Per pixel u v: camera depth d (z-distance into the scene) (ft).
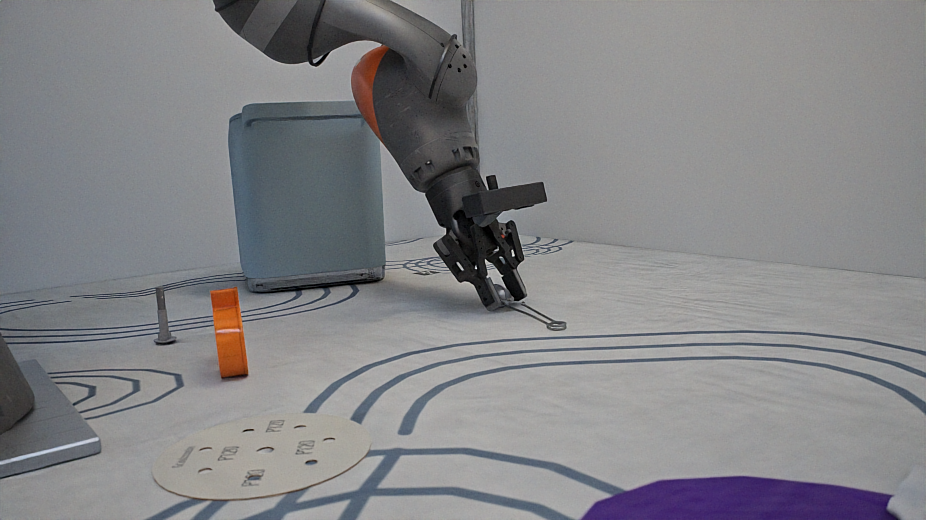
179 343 2.837
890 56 3.389
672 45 4.289
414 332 2.844
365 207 3.795
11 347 2.890
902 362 2.236
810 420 1.830
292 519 1.457
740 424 1.824
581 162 4.960
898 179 3.428
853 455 1.627
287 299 3.568
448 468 1.652
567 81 4.966
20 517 1.515
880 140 3.468
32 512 1.534
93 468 1.737
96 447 1.811
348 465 1.681
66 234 4.194
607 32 4.648
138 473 1.698
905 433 1.729
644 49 4.446
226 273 4.399
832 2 3.559
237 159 3.615
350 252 3.802
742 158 4.033
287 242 3.691
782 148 3.848
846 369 2.195
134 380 2.398
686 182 4.333
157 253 4.495
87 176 4.229
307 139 3.653
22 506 1.562
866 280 3.413
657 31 4.357
